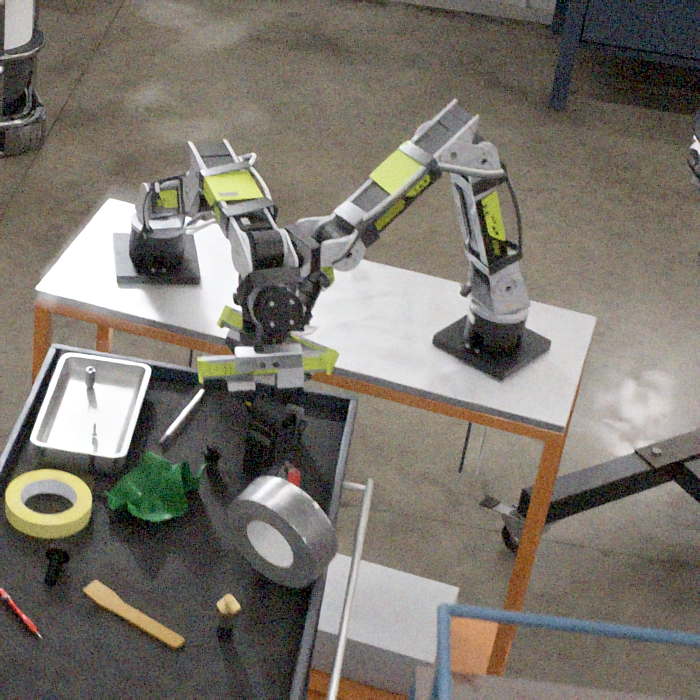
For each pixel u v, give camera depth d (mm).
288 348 2369
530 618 1606
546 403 2692
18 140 5017
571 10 5255
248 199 2487
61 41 5724
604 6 5217
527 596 3610
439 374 2744
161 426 2593
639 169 5181
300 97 5461
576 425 4107
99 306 2864
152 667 2186
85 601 2279
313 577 2250
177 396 2656
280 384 2447
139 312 2852
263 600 2294
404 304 2905
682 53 5239
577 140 5315
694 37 5200
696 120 3058
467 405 2694
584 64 5778
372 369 2747
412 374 2740
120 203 3138
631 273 4685
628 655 3475
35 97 5120
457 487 3898
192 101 5403
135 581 2314
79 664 2185
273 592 2307
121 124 5257
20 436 2545
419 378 2732
